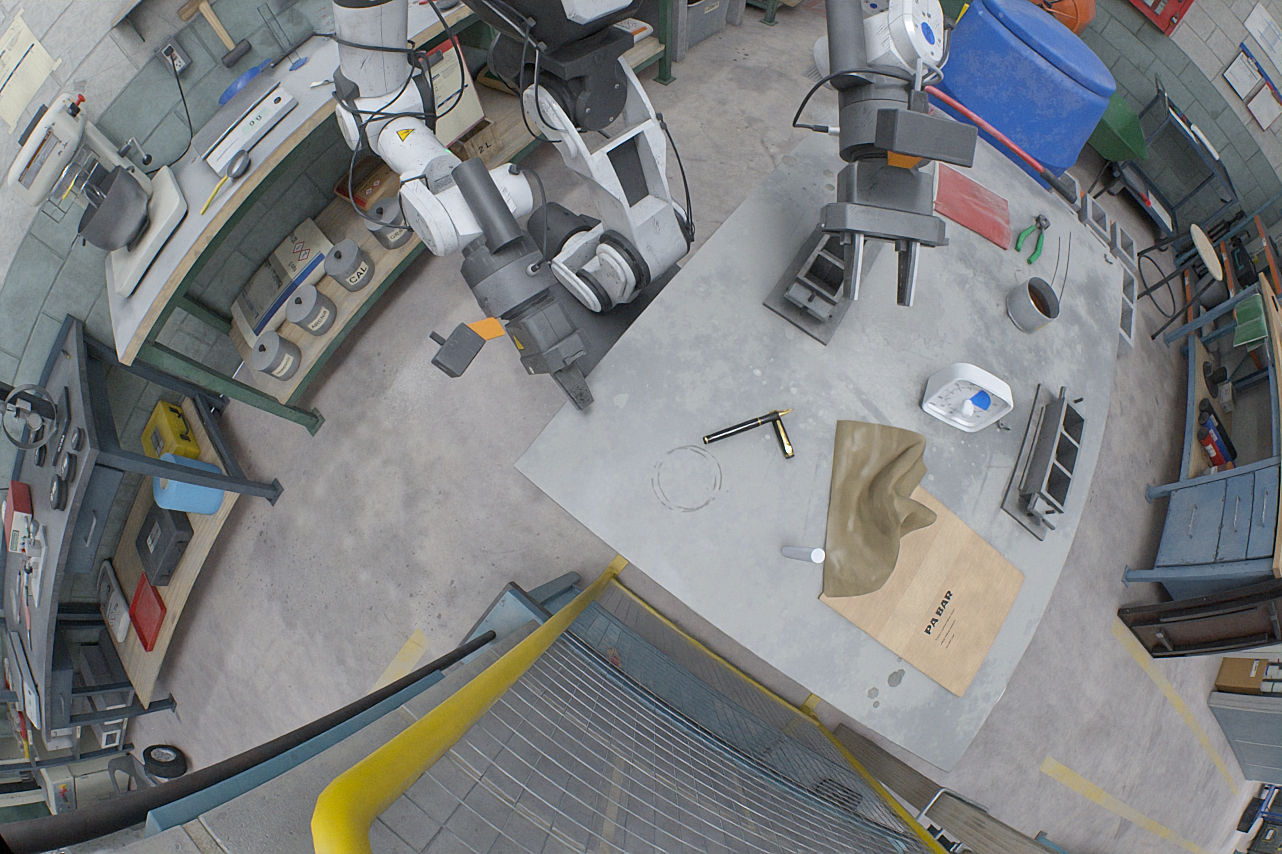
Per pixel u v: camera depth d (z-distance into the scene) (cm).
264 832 9.3
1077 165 181.4
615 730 46.7
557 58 49.9
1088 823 85.3
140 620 99.7
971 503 54.7
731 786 48.5
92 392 65.3
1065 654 113.9
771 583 53.0
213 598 123.6
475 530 132.7
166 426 108.8
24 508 44.0
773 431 58.0
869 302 62.8
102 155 43.0
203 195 68.8
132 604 98.5
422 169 41.3
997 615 49.8
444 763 23.7
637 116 68.2
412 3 85.6
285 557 129.3
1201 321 118.7
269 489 130.5
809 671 49.8
